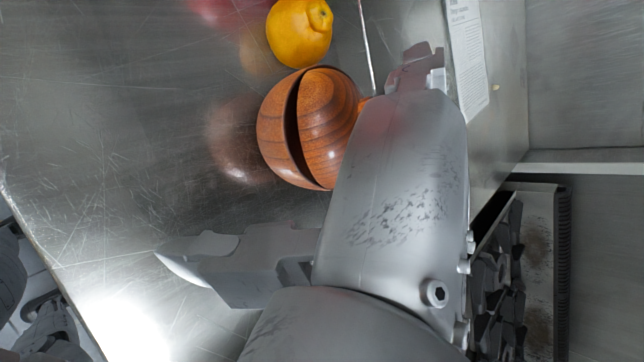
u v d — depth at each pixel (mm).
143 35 224
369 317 52
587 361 1182
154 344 241
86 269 207
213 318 276
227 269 98
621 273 989
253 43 290
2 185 177
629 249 949
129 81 219
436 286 58
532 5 1025
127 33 217
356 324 51
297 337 52
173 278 249
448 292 59
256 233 109
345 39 383
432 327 61
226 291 106
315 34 262
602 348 1123
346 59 386
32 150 185
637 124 948
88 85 203
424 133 77
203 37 256
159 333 243
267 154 247
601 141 1027
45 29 186
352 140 90
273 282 96
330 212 80
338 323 51
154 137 233
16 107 179
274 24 265
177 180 247
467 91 677
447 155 75
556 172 1003
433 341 50
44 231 191
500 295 822
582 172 950
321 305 55
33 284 764
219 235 116
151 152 232
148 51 227
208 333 273
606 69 952
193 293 261
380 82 442
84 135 203
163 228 241
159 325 243
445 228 66
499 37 836
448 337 64
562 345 1054
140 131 226
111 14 210
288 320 56
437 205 66
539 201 928
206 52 258
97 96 206
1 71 174
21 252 746
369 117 94
